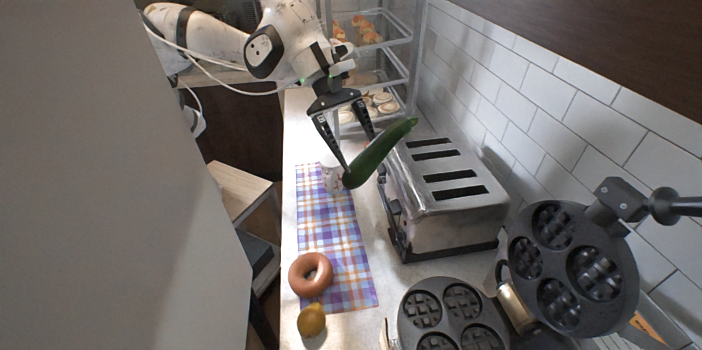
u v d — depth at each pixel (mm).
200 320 456
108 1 332
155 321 343
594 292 397
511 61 760
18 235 203
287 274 780
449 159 812
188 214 461
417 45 990
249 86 1840
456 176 788
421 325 542
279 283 1694
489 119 886
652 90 108
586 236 397
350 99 611
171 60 778
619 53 118
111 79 320
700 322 433
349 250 832
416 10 927
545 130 677
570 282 420
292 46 567
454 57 1047
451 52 1064
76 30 279
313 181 1057
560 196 658
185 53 675
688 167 424
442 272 776
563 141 631
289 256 822
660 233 470
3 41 210
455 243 768
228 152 2113
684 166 428
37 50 236
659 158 458
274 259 1642
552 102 647
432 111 1298
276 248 1697
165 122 426
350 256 817
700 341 436
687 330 450
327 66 553
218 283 546
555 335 507
